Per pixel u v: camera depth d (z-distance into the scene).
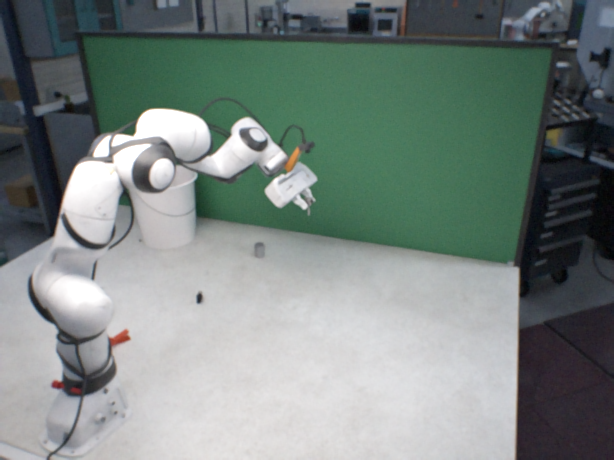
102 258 1.979
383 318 1.608
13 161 5.785
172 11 4.779
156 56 2.033
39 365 1.434
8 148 5.802
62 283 1.091
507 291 1.731
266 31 5.774
